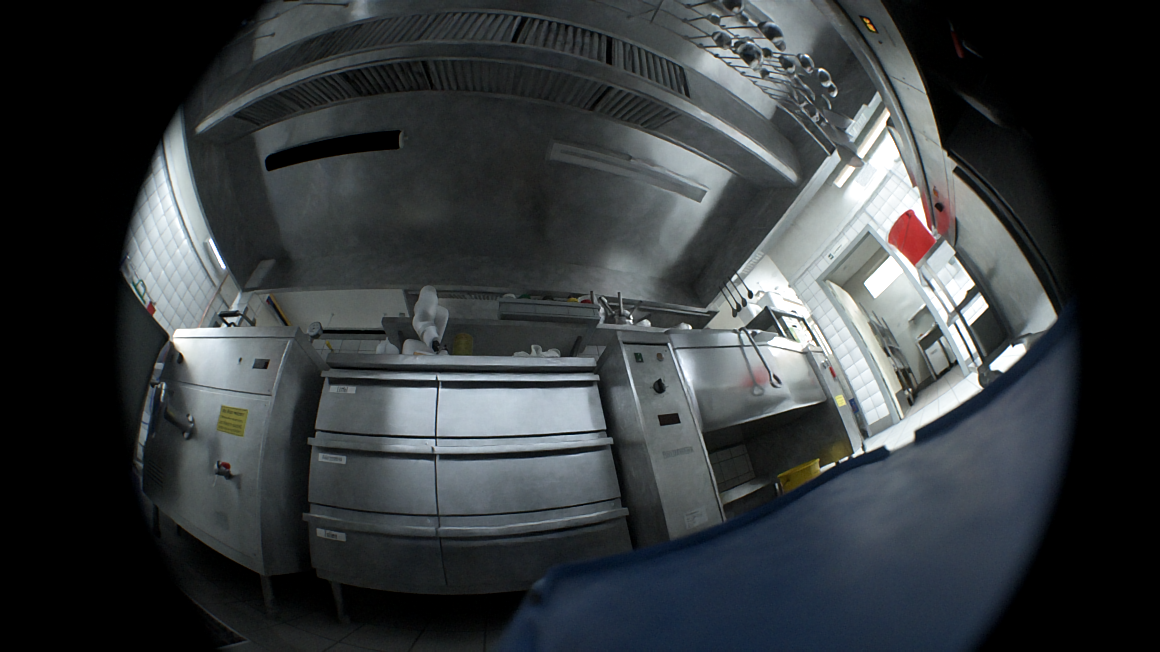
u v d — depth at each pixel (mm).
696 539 219
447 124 1200
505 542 624
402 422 696
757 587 85
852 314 2559
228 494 187
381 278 1728
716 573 124
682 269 2828
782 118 1372
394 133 1051
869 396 2194
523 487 731
